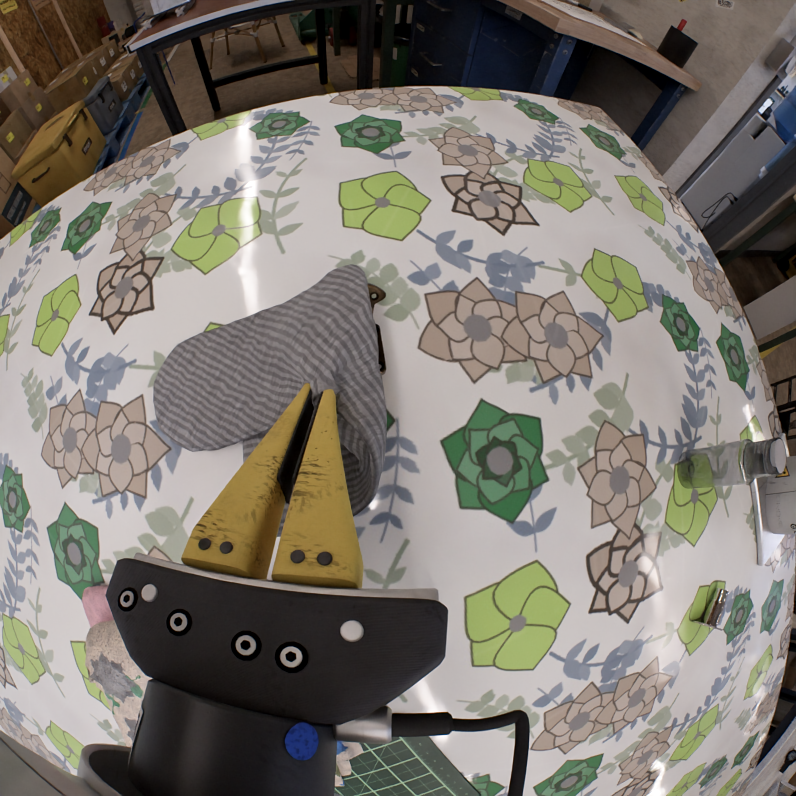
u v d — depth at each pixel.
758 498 0.209
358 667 0.060
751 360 0.262
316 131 0.289
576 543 0.202
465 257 0.253
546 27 0.375
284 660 0.060
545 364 0.235
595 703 0.165
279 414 0.190
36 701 0.107
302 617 0.070
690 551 0.202
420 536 0.199
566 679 0.173
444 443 0.215
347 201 0.262
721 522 0.210
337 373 0.178
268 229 0.250
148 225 0.248
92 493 0.185
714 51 0.280
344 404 0.179
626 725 0.155
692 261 0.289
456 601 0.189
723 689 0.156
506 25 0.539
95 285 0.229
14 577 0.149
